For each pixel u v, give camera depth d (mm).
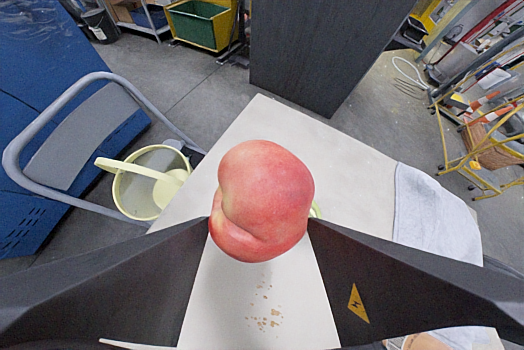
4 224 503
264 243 81
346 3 671
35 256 699
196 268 82
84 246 776
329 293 71
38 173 272
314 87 1190
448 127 1594
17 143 224
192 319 191
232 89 1426
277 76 1272
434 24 2010
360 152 340
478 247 247
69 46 483
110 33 1577
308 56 1012
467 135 1498
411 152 1327
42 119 253
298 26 881
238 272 223
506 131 1857
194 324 188
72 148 340
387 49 826
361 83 1702
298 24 872
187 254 71
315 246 94
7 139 431
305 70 1109
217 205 108
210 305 201
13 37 358
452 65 1669
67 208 774
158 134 1146
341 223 268
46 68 451
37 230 637
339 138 351
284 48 1044
